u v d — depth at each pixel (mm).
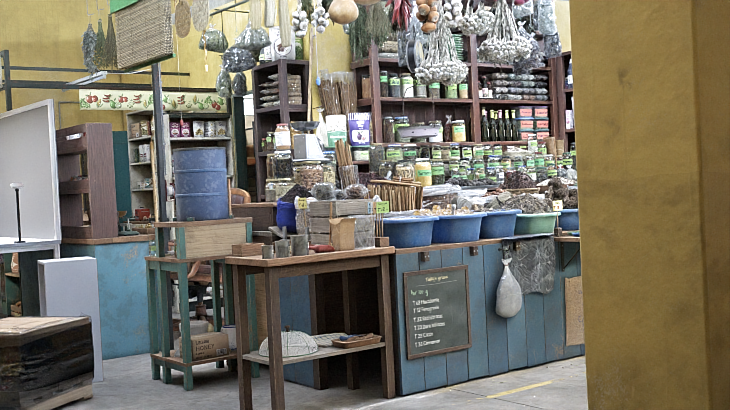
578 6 2556
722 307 2325
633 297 2459
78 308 5620
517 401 4625
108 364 6242
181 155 5380
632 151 2437
